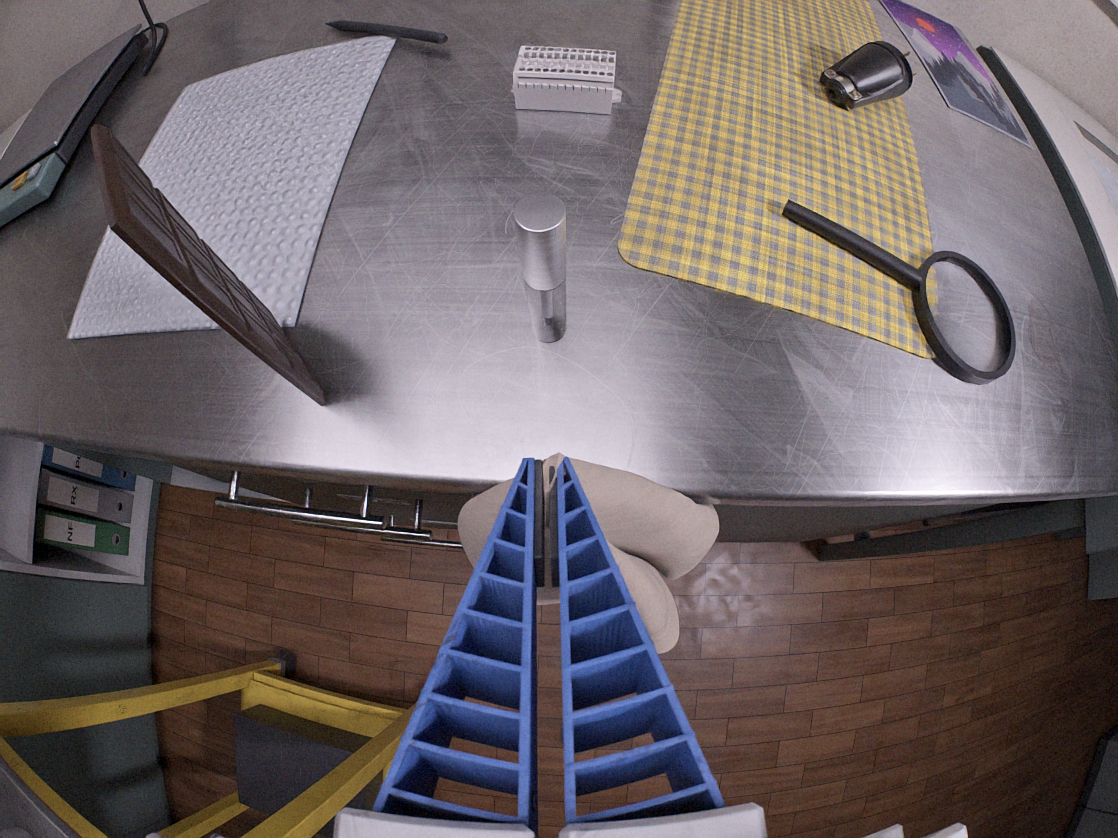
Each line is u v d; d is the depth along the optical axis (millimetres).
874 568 1081
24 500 665
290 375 222
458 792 978
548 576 257
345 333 274
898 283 273
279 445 259
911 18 372
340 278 283
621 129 307
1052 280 279
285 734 727
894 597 1059
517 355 268
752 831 58
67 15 311
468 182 298
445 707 86
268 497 1061
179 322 282
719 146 300
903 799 906
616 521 181
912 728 963
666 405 259
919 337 264
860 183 294
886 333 265
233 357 273
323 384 267
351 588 1104
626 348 267
